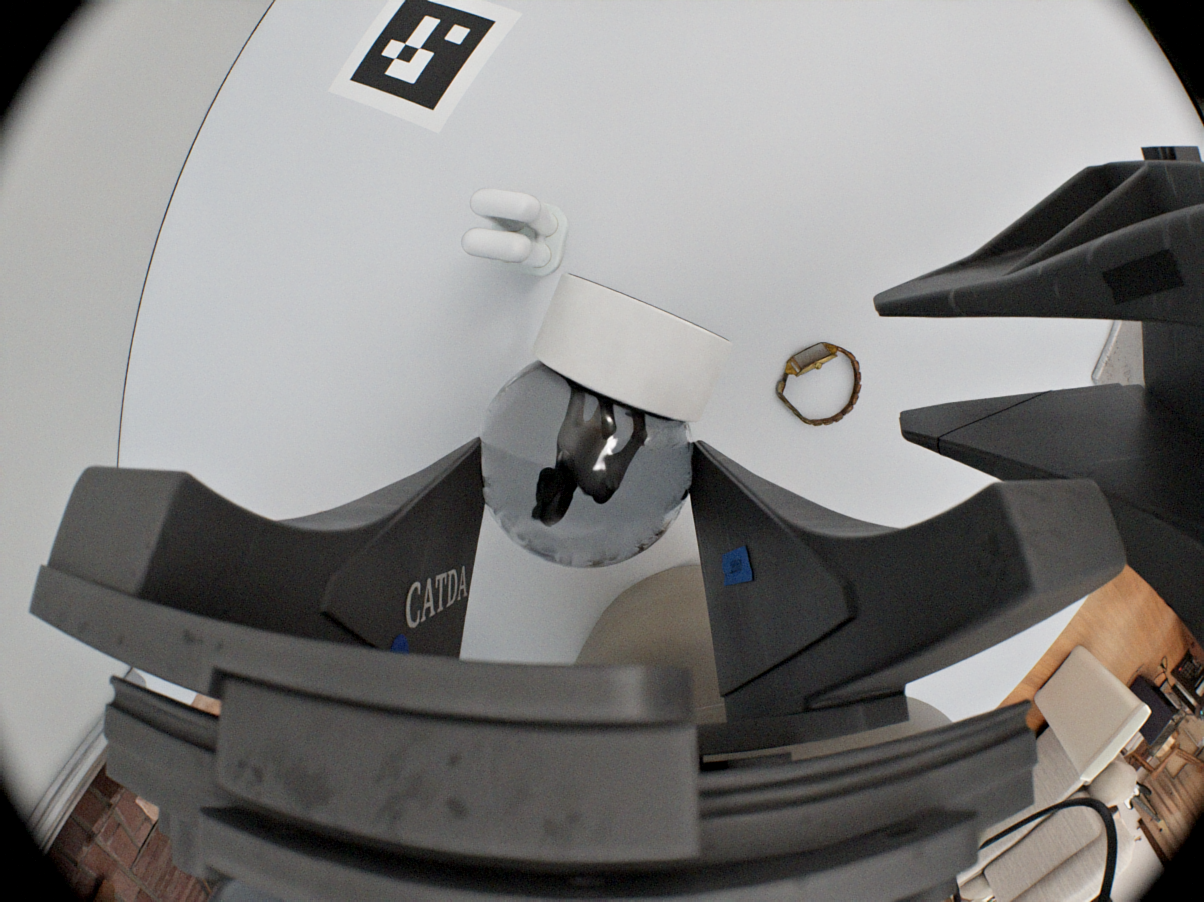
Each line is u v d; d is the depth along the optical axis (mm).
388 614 75
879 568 52
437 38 215
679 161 245
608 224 257
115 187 173
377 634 70
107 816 298
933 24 199
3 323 122
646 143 242
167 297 259
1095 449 69
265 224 249
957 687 382
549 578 329
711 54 222
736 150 242
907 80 218
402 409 291
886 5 198
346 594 60
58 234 143
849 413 292
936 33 202
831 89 226
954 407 108
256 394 286
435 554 99
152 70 141
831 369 283
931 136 231
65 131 105
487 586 331
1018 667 381
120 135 151
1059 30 176
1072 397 88
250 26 190
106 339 235
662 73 227
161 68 146
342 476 305
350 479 306
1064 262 53
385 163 242
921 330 274
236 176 235
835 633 62
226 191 238
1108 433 71
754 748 65
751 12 210
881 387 286
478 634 345
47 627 221
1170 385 63
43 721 200
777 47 218
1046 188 233
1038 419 88
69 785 213
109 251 199
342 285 265
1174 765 1570
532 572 327
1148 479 54
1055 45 184
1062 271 54
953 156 234
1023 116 215
